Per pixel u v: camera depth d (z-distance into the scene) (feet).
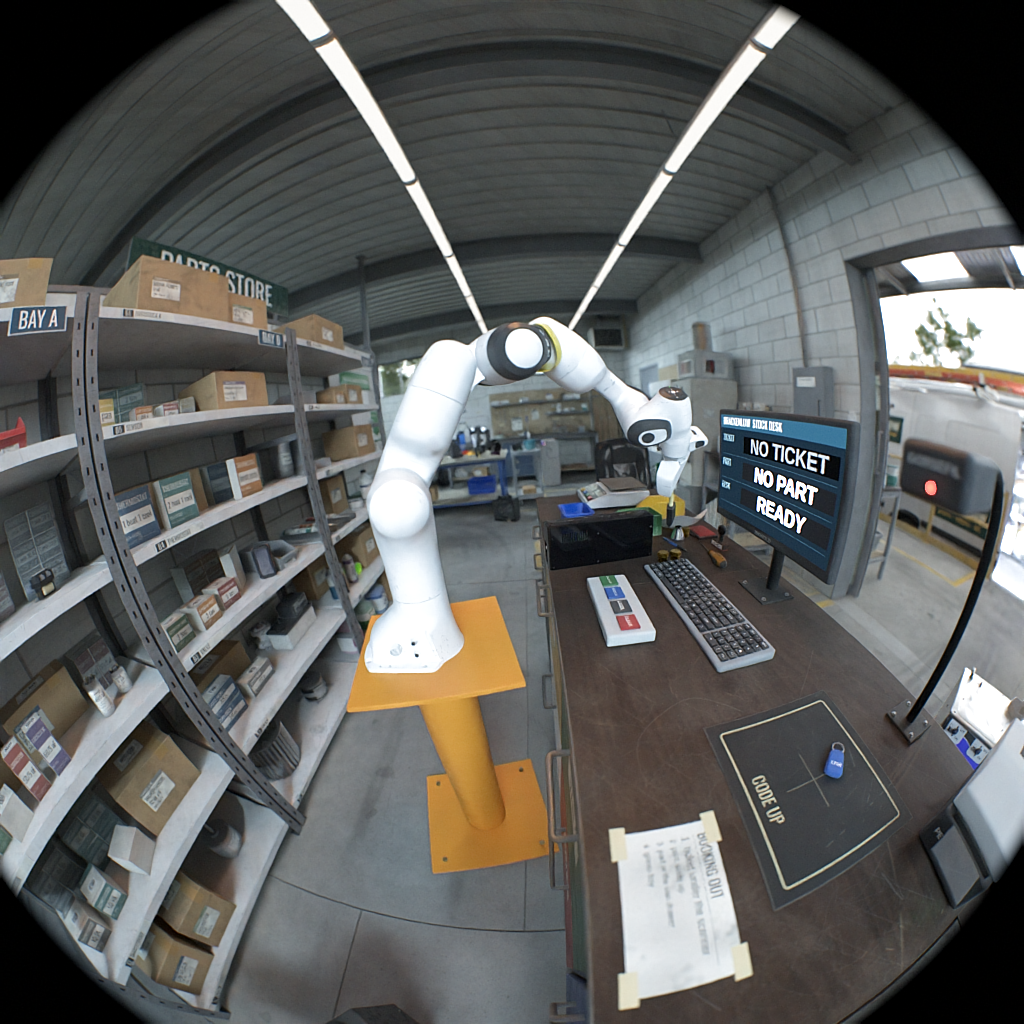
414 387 1.717
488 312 16.908
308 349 4.571
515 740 4.515
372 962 1.408
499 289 14.178
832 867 0.423
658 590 2.604
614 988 0.350
